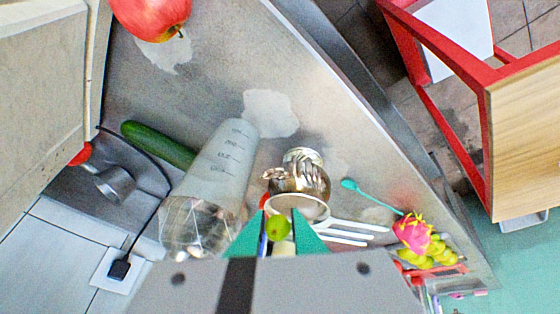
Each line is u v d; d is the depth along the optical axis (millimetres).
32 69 118
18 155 148
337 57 778
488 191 399
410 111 1176
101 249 380
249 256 89
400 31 740
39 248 303
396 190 378
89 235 374
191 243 166
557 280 1022
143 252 436
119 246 406
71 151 246
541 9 679
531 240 1246
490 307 1233
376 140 288
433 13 601
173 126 302
